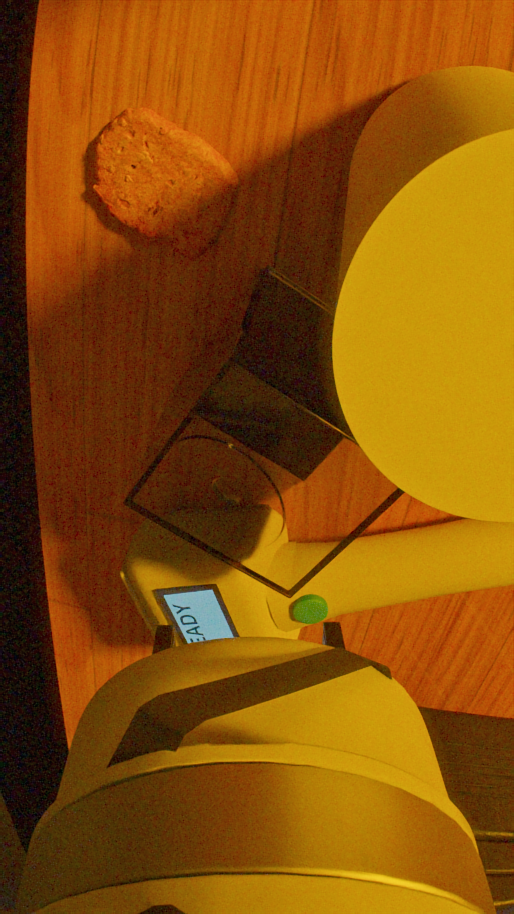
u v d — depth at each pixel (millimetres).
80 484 378
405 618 403
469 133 143
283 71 248
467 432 173
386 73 243
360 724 125
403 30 231
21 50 1086
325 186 272
